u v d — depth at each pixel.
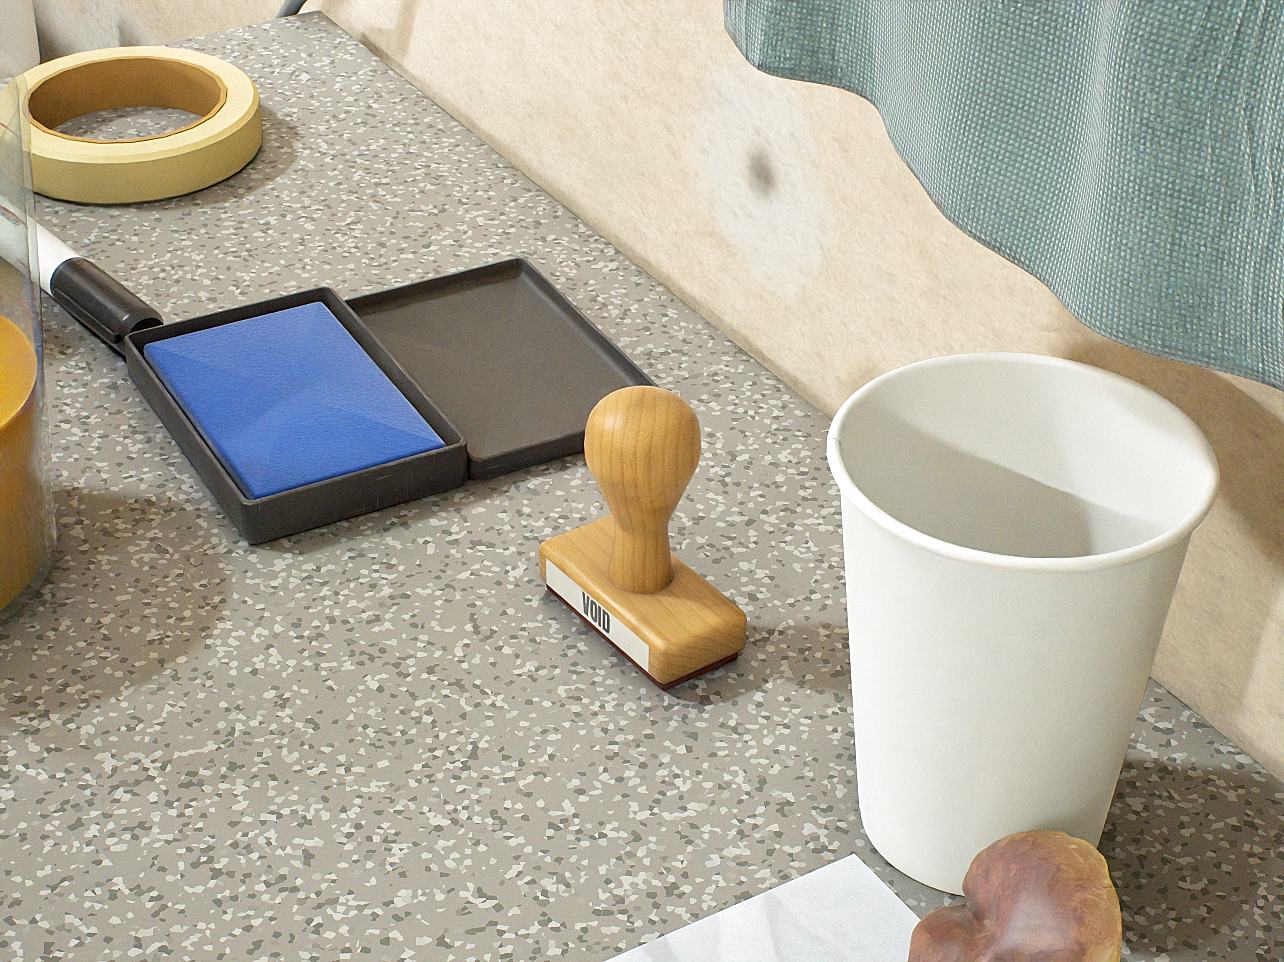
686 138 0.839
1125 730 0.592
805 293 0.801
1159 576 0.557
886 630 0.573
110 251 0.877
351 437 0.754
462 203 0.911
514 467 0.762
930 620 0.559
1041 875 0.554
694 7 0.810
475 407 0.789
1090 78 0.540
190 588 0.712
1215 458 0.571
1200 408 0.648
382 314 0.837
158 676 0.678
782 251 0.806
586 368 0.810
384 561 0.724
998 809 0.589
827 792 0.642
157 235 0.888
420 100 0.983
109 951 0.591
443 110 0.977
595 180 0.905
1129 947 0.597
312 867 0.616
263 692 0.673
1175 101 0.511
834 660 0.688
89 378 0.806
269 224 0.896
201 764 0.648
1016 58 0.555
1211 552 0.661
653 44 0.840
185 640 0.692
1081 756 0.583
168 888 0.609
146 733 0.658
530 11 0.910
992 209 0.575
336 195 0.915
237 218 0.899
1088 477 0.615
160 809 0.633
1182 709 0.672
